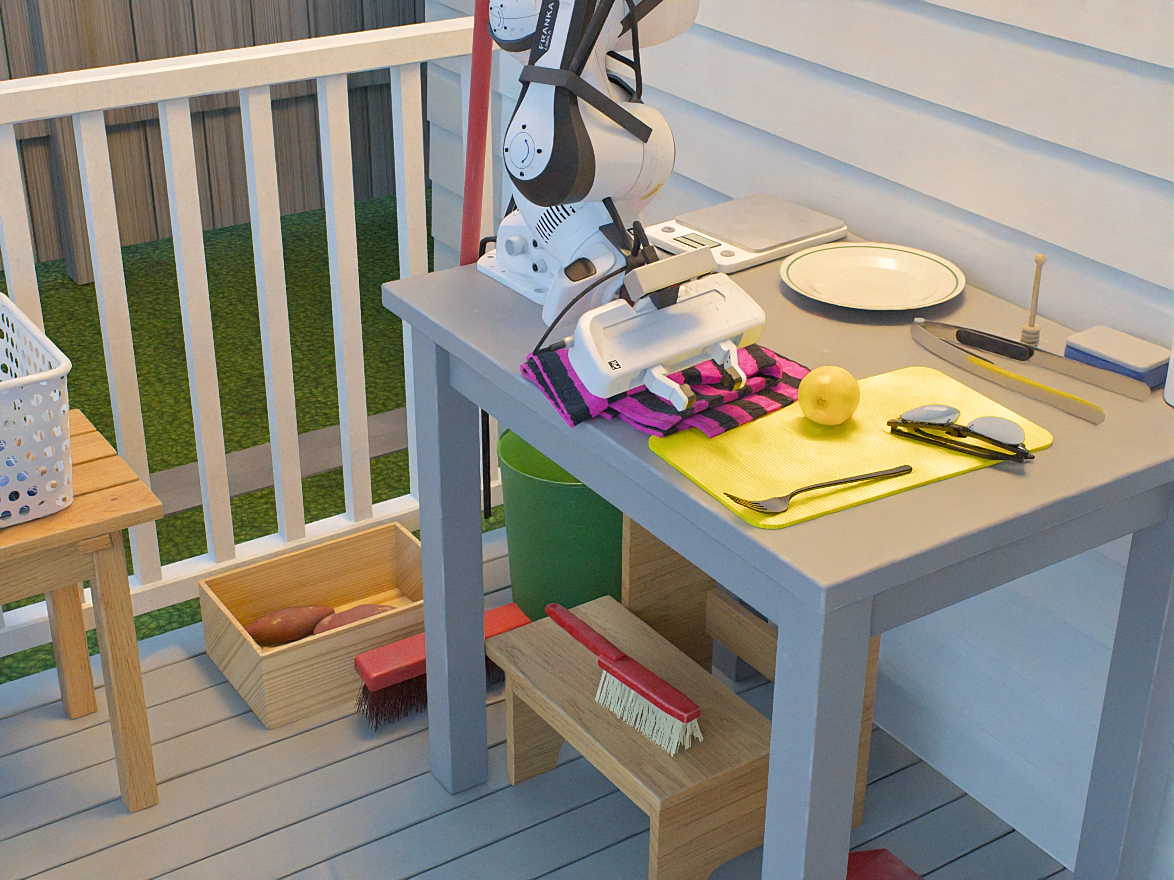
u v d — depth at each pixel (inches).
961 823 89.47
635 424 66.57
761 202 88.42
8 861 86.34
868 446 64.98
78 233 154.62
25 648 96.88
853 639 59.77
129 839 88.11
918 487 62.40
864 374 71.28
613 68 102.80
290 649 94.86
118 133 156.64
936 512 60.73
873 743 95.57
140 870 85.79
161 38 155.45
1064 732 83.96
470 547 85.18
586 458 71.20
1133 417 67.77
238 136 163.34
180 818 89.47
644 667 82.45
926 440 65.16
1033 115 75.66
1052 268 77.11
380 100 170.34
